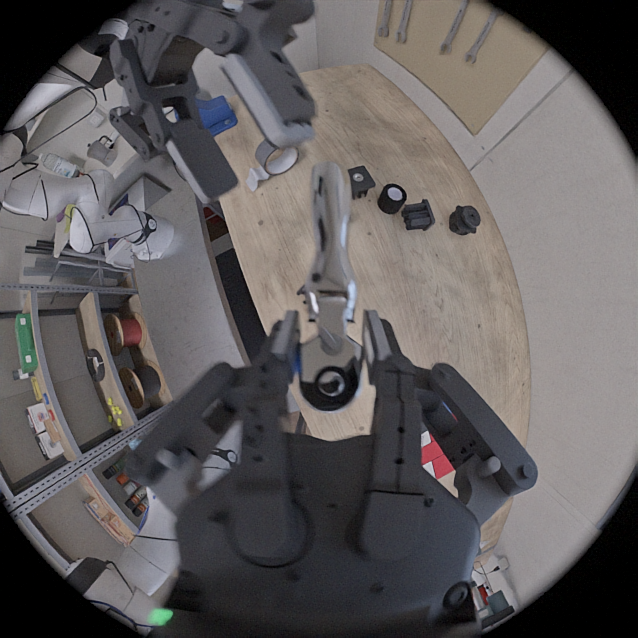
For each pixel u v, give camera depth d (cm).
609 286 10.7
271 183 42.7
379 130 39.7
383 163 40.4
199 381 6.9
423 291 41.4
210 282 62.7
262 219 43.3
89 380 88.1
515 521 34.2
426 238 40.7
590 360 17.1
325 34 35.8
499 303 39.7
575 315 21.3
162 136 5.1
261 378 7.1
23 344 32.3
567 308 23.5
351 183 36.1
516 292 39.0
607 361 12.0
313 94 40.2
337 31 30.4
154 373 130.1
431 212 34.6
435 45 14.2
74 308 87.2
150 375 125.1
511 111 14.8
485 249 39.4
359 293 42.6
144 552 13.2
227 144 43.0
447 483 42.8
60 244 51.9
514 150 21.2
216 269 66.5
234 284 110.7
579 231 15.0
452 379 6.2
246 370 8.1
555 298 26.9
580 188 10.7
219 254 110.6
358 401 43.6
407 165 39.9
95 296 87.7
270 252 43.5
